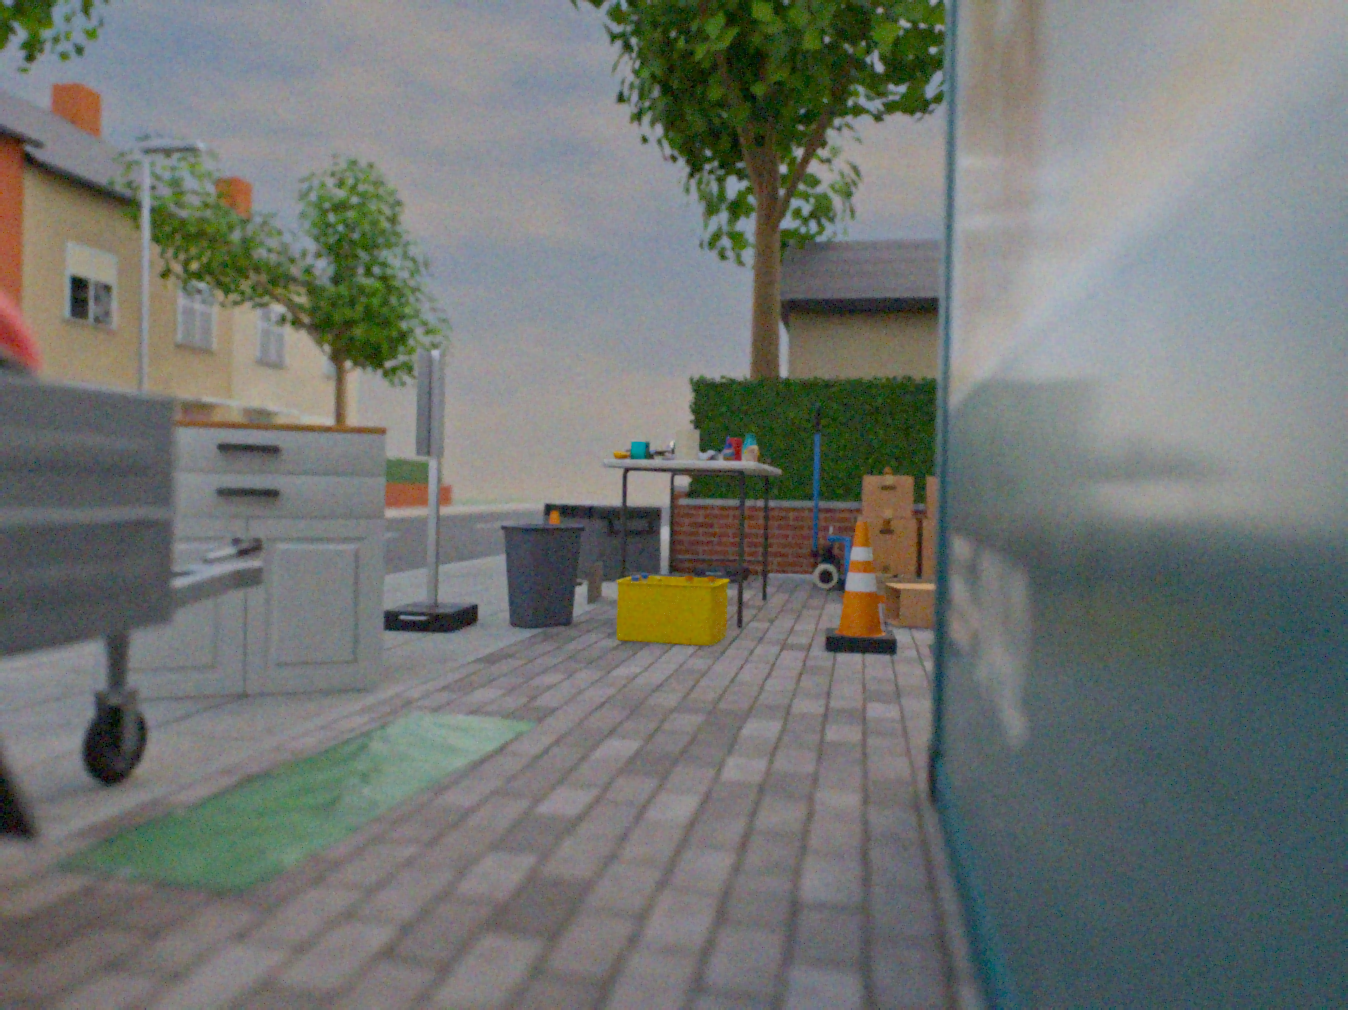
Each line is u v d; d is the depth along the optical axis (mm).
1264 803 421
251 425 2975
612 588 6336
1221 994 464
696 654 3880
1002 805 1166
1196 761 506
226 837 1783
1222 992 463
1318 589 375
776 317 8617
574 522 7026
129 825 1843
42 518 1246
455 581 6585
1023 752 1028
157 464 1502
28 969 1295
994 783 1238
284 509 3008
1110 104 717
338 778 2151
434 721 2685
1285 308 410
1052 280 926
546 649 3919
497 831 1848
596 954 1373
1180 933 524
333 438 3053
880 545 6344
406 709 2834
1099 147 748
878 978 1322
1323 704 369
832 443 7483
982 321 1472
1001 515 1228
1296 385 398
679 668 3560
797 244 10504
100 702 2095
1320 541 375
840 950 1400
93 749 2022
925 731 2695
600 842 1801
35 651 1479
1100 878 697
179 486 2911
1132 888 616
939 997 1275
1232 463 465
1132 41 660
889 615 5037
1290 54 411
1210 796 485
